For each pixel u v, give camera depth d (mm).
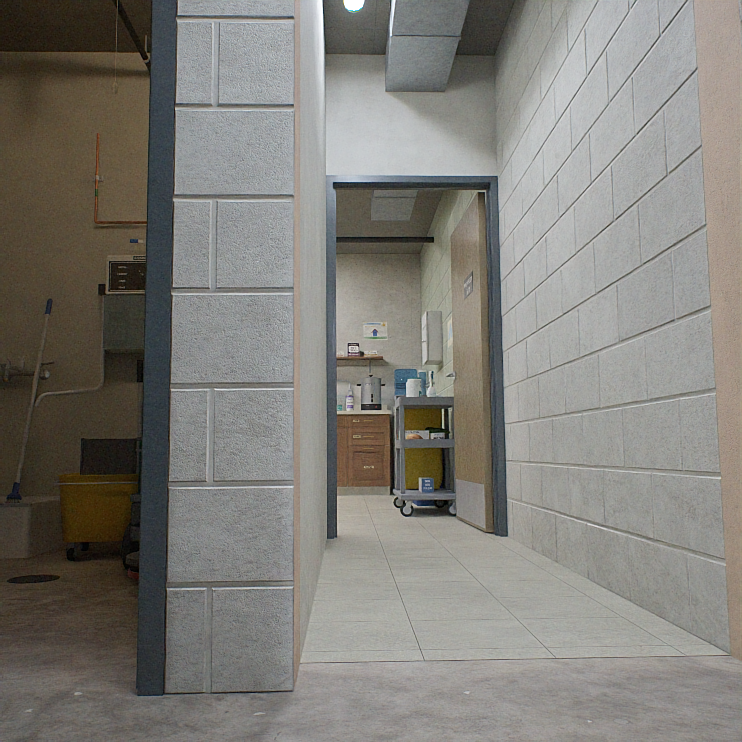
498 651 1753
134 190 4208
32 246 4156
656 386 2108
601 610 2187
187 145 1585
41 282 4137
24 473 4027
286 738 1238
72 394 4079
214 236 1570
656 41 2102
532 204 3495
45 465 4035
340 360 8594
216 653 1479
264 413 1531
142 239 4180
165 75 1593
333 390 4120
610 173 2462
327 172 4254
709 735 1235
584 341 2740
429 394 5885
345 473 7866
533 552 3428
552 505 3179
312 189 2466
